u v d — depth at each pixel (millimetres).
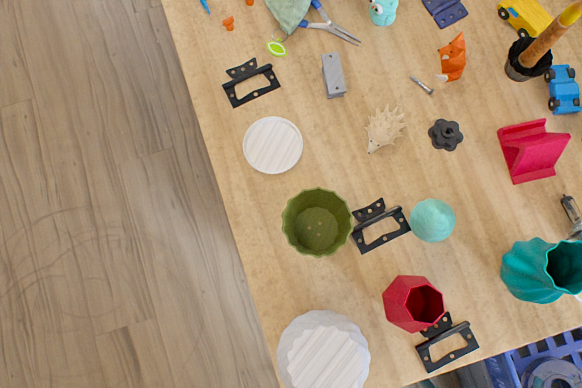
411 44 776
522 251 639
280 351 596
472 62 769
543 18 741
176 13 792
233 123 757
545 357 1187
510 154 735
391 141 731
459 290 706
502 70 766
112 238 1634
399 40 778
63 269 1618
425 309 693
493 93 759
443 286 707
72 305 1597
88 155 1688
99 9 1787
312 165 743
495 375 1139
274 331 700
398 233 720
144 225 1640
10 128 1710
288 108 760
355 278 712
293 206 687
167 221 1642
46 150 1693
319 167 742
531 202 727
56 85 1736
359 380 571
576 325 695
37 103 1725
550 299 640
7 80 1743
